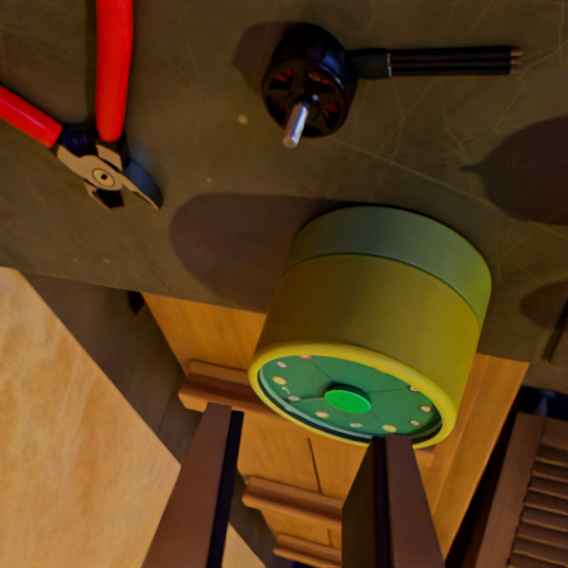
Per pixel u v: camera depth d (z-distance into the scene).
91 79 0.240
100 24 0.205
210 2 0.195
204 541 0.080
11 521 0.526
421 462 0.502
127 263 0.356
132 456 0.694
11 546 0.535
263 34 0.199
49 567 0.598
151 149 0.264
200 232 0.307
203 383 0.544
